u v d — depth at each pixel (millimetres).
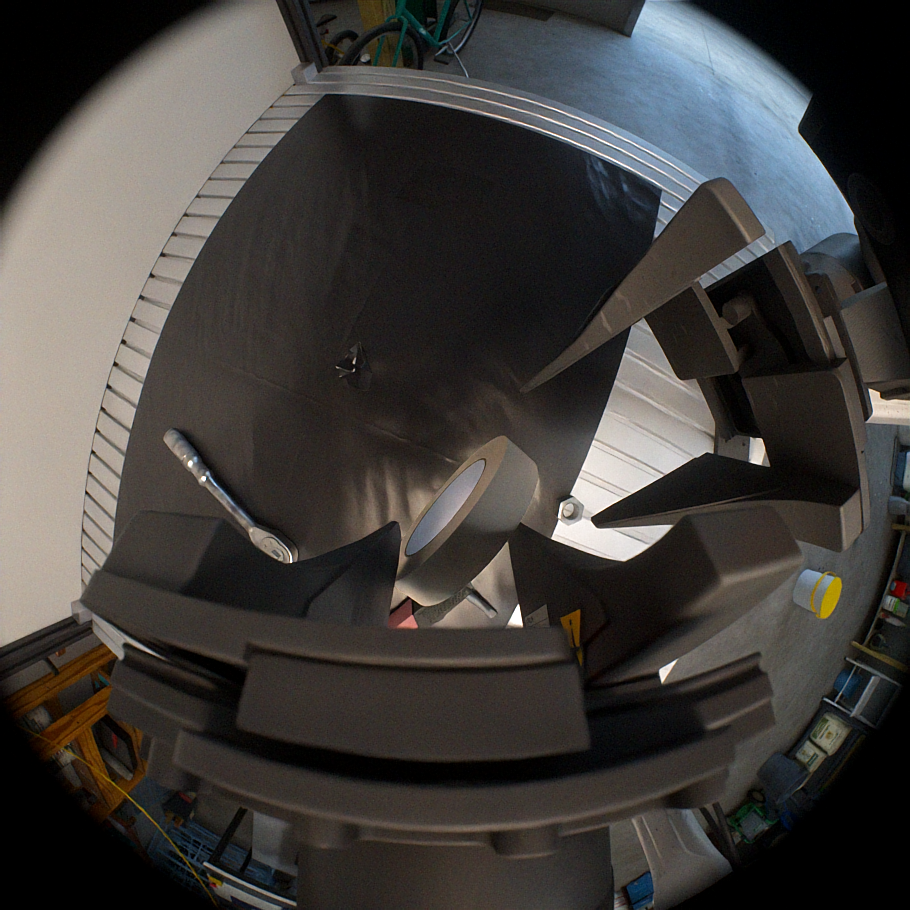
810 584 1151
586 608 62
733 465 122
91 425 377
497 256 376
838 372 52
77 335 292
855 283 60
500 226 375
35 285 183
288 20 221
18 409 218
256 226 379
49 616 299
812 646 1268
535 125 371
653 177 370
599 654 56
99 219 234
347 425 380
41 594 285
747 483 102
